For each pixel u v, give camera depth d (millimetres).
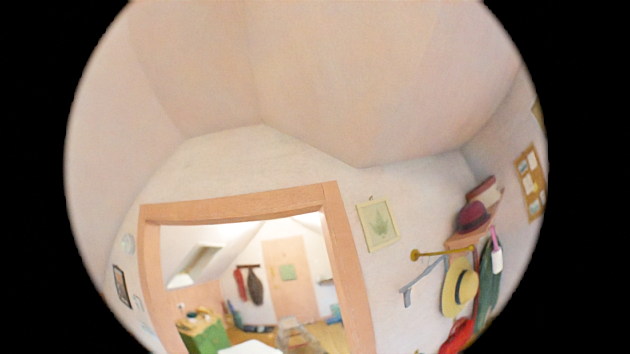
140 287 197
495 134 394
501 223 308
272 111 619
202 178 556
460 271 301
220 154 626
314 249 2823
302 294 2299
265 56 395
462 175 653
